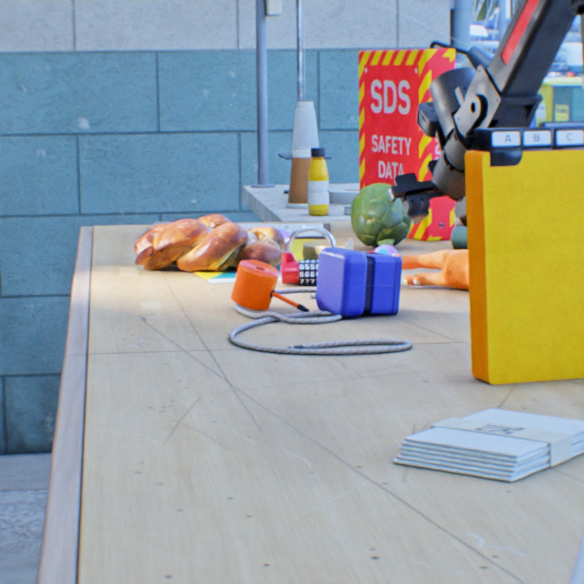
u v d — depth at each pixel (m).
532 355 1.505
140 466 1.209
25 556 3.697
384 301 1.899
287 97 4.621
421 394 1.458
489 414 1.287
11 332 4.620
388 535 1.026
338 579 0.940
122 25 4.543
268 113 4.620
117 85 4.563
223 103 4.602
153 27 4.553
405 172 2.740
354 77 4.634
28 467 4.514
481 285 1.498
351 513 1.077
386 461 1.215
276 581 0.937
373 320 1.877
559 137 1.508
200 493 1.131
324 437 1.295
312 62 4.616
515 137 1.491
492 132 1.483
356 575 0.947
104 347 1.718
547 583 0.928
